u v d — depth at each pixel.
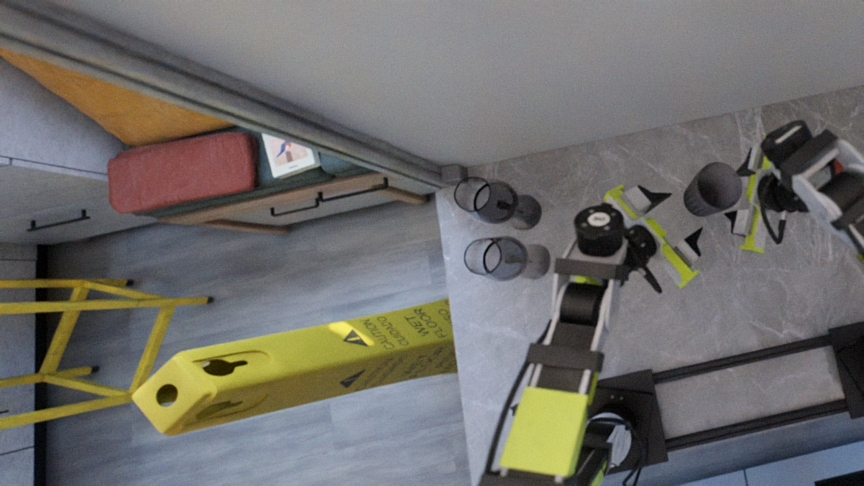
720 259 0.870
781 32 0.641
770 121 0.914
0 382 1.321
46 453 1.497
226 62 0.460
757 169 0.605
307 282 1.581
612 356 0.843
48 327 1.562
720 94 0.814
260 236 1.608
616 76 0.665
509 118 0.726
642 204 0.602
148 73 0.406
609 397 0.792
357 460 1.487
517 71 0.594
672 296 0.860
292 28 0.433
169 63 0.426
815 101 0.920
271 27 0.426
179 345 1.549
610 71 0.646
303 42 0.455
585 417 0.416
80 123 1.157
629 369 0.839
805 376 0.835
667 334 0.849
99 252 1.602
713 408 0.827
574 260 0.461
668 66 0.669
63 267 1.595
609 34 0.556
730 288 0.861
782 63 0.742
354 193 1.286
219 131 1.188
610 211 0.503
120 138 1.140
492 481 0.363
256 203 1.270
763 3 0.561
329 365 0.836
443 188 0.896
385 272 1.584
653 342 0.846
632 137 0.911
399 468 1.482
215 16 0.400
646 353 0.843
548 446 0.390
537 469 0.380
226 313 1.565
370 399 1.517
